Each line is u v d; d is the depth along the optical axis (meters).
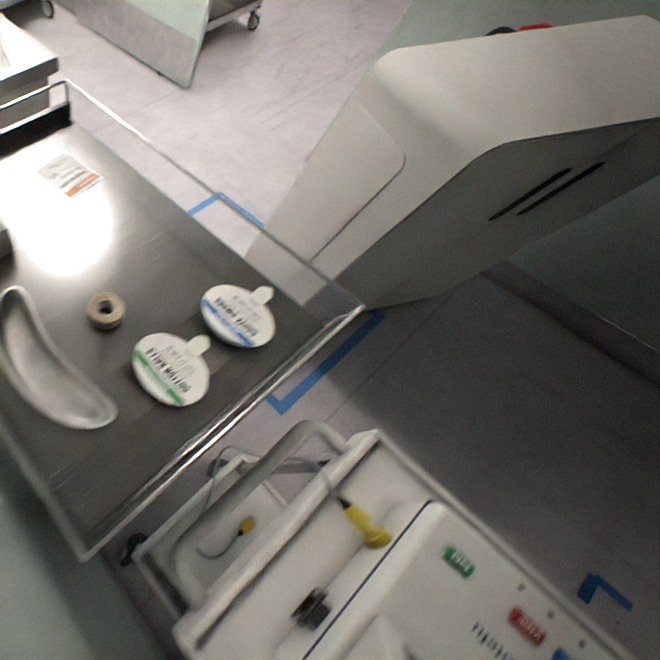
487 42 0.817
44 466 0.420
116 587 0.962
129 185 0.639
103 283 0.540
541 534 1.101
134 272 0.549
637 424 1.251
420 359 1.376
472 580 0.363
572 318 1.406
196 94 2.221
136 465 0.419
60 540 0.636
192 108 2.153
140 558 0.839
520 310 1.471
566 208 0.971
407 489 0.469
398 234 0.900
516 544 1.090
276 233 1.290
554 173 0.790
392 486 0.471
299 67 2.346
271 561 0.434
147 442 0.431
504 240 1.088
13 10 2.784
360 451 0.478
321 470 0.466
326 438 0.511
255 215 1.739
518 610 0.348
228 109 2.143
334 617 0.367
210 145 1.990
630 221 1.164
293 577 0.427
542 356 1.375
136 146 1.995
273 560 0.435
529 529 1.108
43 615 0.320
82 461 0.422
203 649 0.397
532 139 0.663
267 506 0.886
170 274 0.546
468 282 1.539
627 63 0.768
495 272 1.522
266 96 2.200
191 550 0.449
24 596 0.307
